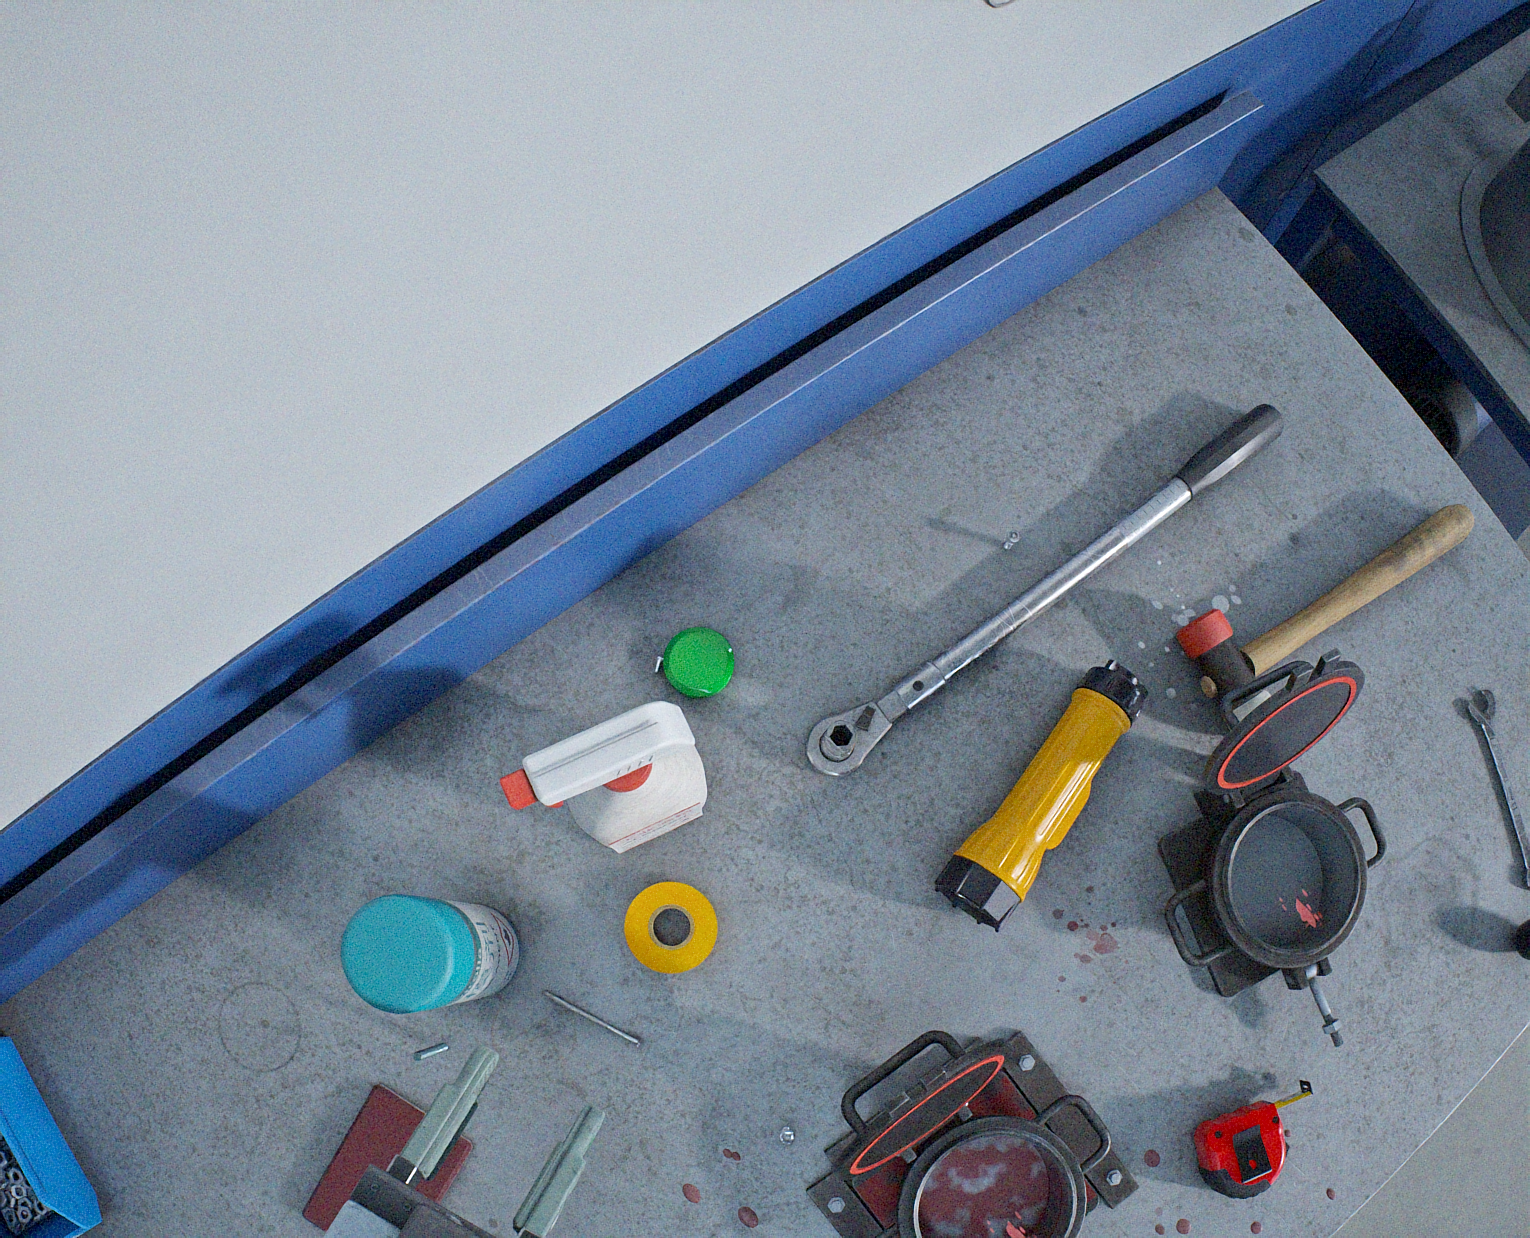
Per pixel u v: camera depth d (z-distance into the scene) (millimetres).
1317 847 773
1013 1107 724
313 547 585
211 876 765
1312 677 631
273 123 336
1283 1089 732
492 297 506
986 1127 676
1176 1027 747
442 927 571
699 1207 708
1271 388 897
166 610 535
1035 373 894
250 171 347
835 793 795
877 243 719
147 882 728
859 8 482
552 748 553
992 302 848
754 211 587
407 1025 740
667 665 807
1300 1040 743
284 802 779
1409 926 767
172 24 277
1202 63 779
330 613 662
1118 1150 721
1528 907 769
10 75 251
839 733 772
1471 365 1063
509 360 561
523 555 715
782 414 772
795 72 498
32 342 337
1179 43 721
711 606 833
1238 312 918
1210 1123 709
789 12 456
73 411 379
